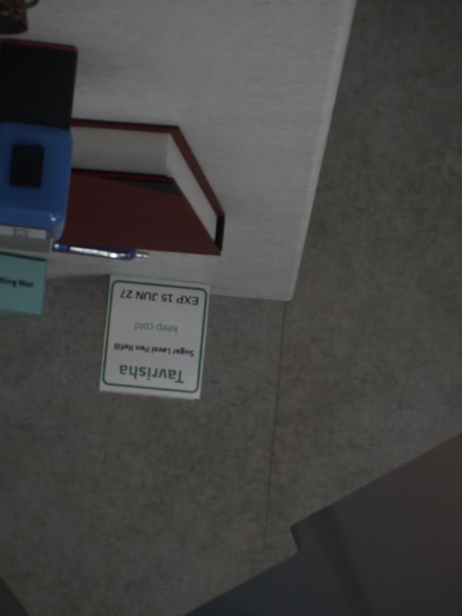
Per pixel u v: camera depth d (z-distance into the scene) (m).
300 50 0.529
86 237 0.844
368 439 1.364
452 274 1.377
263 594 0.112
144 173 0.666
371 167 1.386
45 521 1.362
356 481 1.361
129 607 1.354
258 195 0.809
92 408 1.370
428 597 0.103
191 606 1.353
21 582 1.357
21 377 1.374
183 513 1.361
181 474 1.364
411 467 0.116
